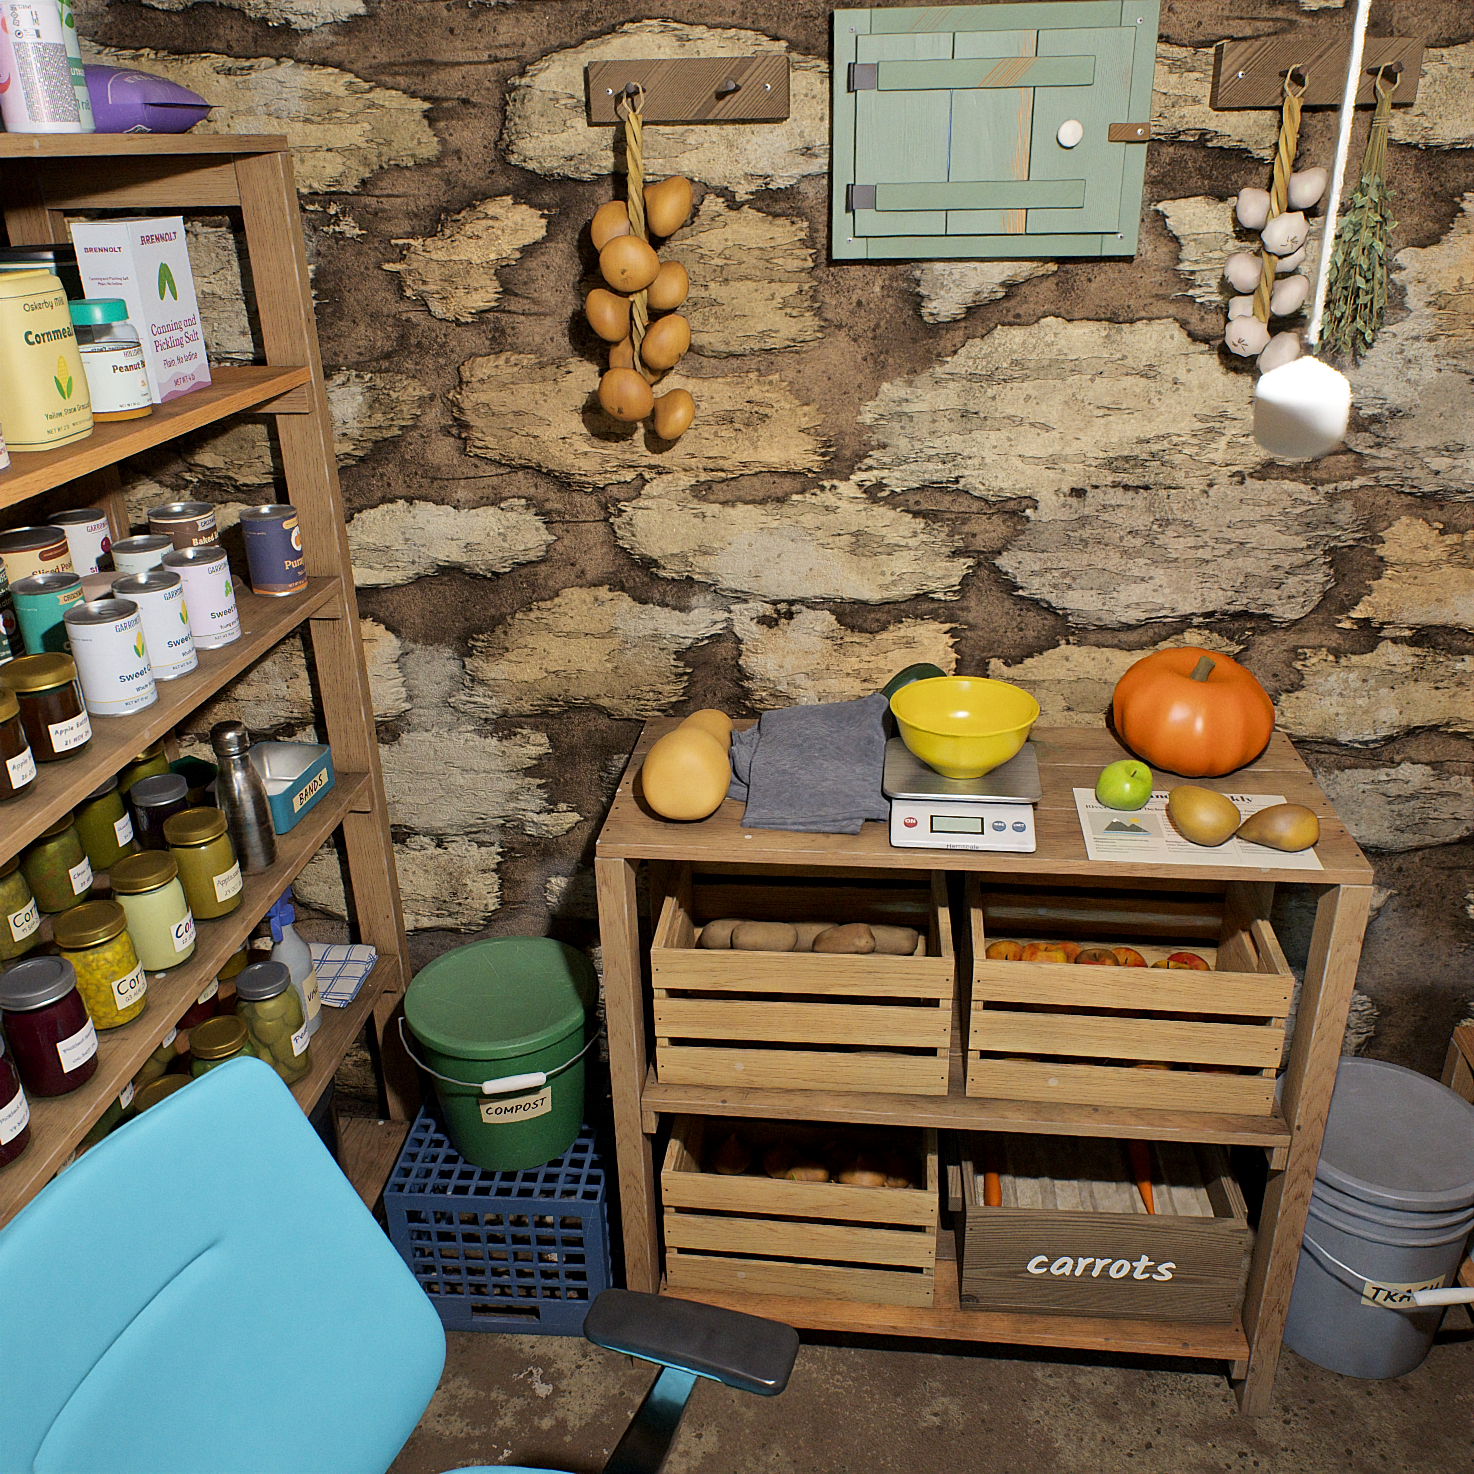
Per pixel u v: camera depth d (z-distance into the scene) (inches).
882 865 63.30
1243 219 61.67
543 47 66.59
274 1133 41.67
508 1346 80.76
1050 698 77.57
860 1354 79.71
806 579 76.37
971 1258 74.62
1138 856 62.10
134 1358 38.08
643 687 79.94
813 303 70.13
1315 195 59.77
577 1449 74.29
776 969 68.17
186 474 78.57
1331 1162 73.36
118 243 58.16
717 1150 86.00
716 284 69.72
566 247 70.80
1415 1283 73.82
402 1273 45.02
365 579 78.95
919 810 64.58
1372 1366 76.84
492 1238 88.79
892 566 75.43
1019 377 70.32
